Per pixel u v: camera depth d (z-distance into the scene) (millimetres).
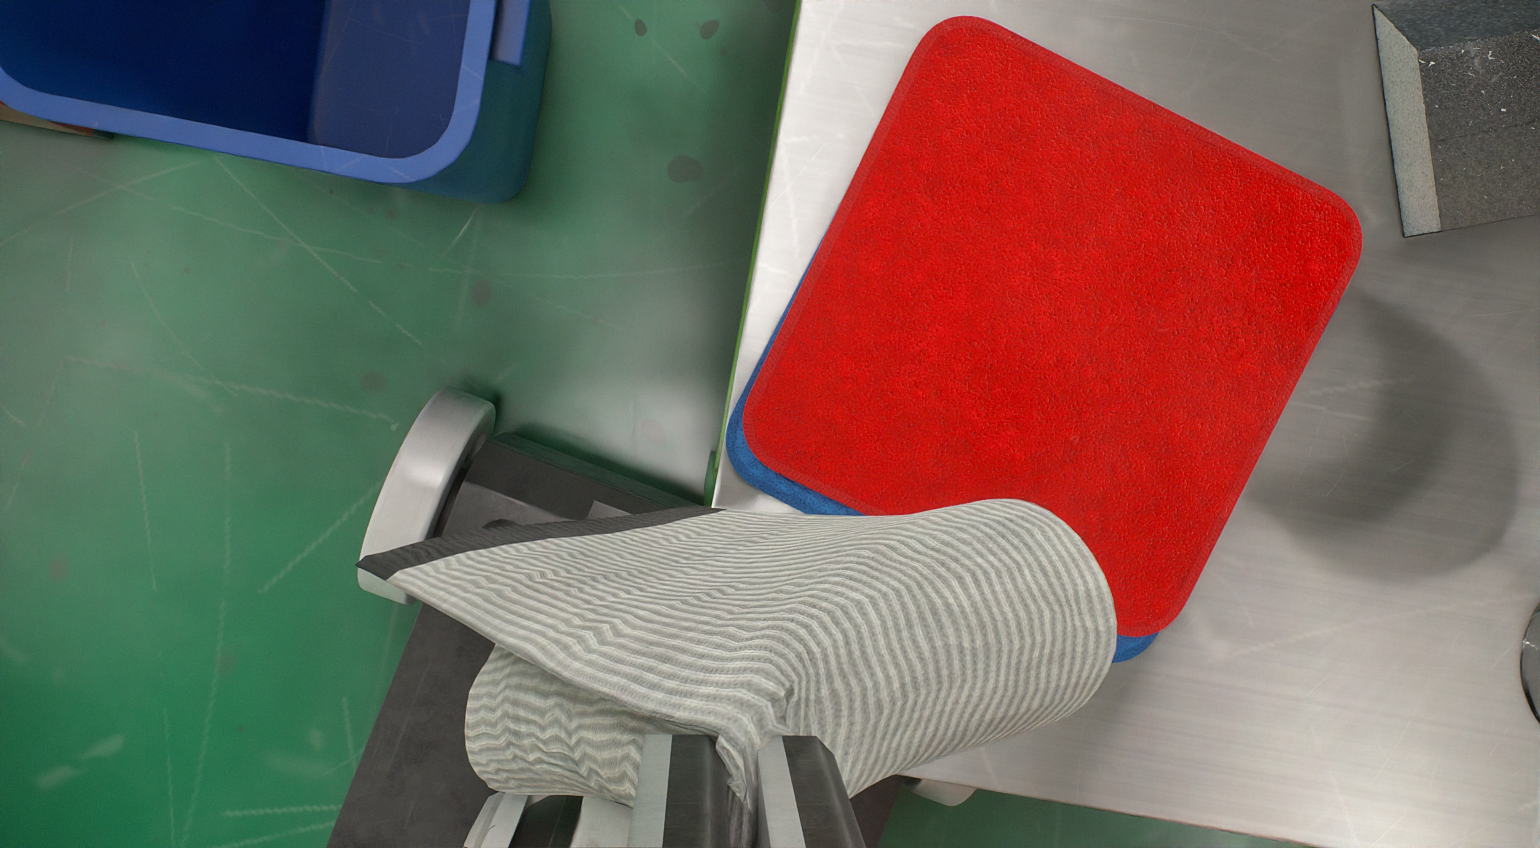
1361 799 502
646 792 126
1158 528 487
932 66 472
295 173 1267
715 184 1288
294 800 1305
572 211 1282
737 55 1281
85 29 867
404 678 1133
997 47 473
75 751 1291
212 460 1280
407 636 1300
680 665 163
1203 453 486
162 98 973
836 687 156
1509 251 492
